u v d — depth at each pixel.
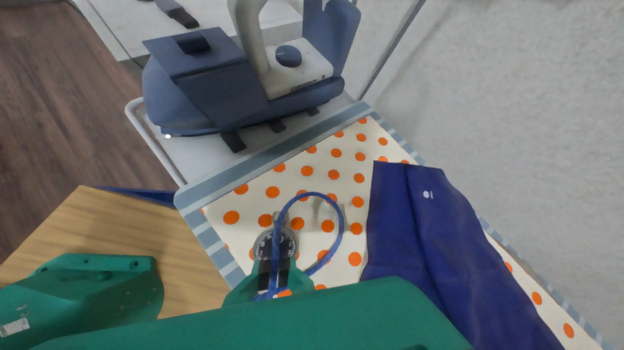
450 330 0.073
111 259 0.259
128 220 0.288
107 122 0.959
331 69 0.207
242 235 0.165
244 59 0.138
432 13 0.186
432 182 0.218
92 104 0.978
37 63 1.000
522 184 0.225
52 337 0.160
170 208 0.306
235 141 0.208
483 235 0.214
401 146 0.247
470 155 0.255
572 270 0.245
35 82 0.960
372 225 0.192
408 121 0.305
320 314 0.077
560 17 0.130
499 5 0.148
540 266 0.283
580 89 0.143
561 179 0.190
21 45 1.019
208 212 0.167
